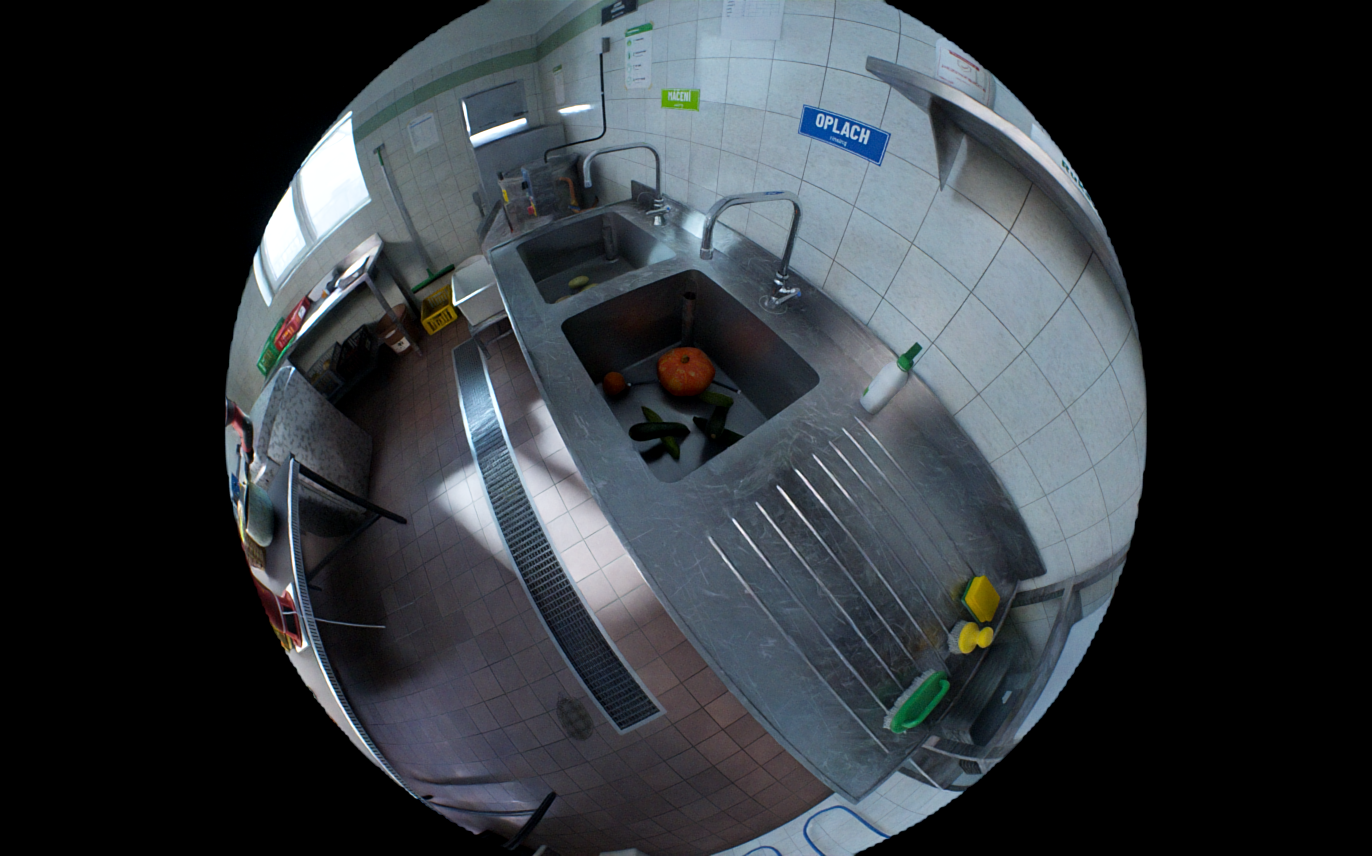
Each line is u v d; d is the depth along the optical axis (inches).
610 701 37.49
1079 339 7.41
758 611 16.93
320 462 33.20
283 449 21.61
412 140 34.94
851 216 20.10
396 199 45.51
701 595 17.44
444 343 73.08
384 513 40.65
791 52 11.70
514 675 36.17
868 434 23.62
